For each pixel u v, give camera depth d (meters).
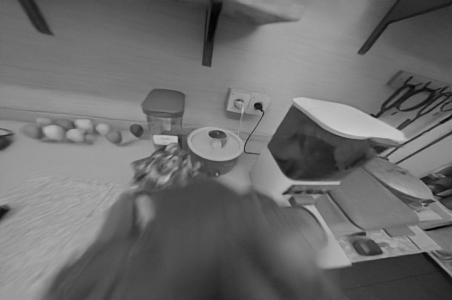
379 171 0.663
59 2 0.342
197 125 0.655
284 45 0.455
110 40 0.403
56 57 0.419
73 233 0.306
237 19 0.397
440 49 0.513
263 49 0.457
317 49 0.473
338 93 0.606
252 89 0.553
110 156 0.489
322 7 0.396
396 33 0.462
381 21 0.431
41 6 0.343
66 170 0.418
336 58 0.500
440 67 0.565
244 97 0.528
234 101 0.543
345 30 0.442
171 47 0.429
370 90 0.611
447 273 1.221
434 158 1.137
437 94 0.640
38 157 0.433
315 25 0.425
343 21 0.424
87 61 0.434
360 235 0.755
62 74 0.452
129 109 0.563
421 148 1.004
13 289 0.237
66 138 0.512
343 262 0.371
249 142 0.731
